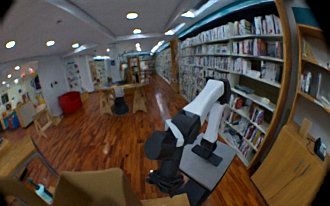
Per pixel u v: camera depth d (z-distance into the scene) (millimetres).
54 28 899
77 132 2303
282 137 553
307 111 373
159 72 9905
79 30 1462
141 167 1462
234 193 867
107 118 2924
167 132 284
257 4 508
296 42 338
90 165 1439
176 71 4863
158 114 2951
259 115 994
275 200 383
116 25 2197
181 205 306
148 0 1234
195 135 285
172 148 258
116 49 3781
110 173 150
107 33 2374
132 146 1889
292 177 304
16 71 2042
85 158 1567
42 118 2066
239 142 1446
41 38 1089
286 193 286
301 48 258
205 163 530
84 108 3787
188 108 318
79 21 1112
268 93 966
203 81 2400
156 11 1708
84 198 154
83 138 2093
